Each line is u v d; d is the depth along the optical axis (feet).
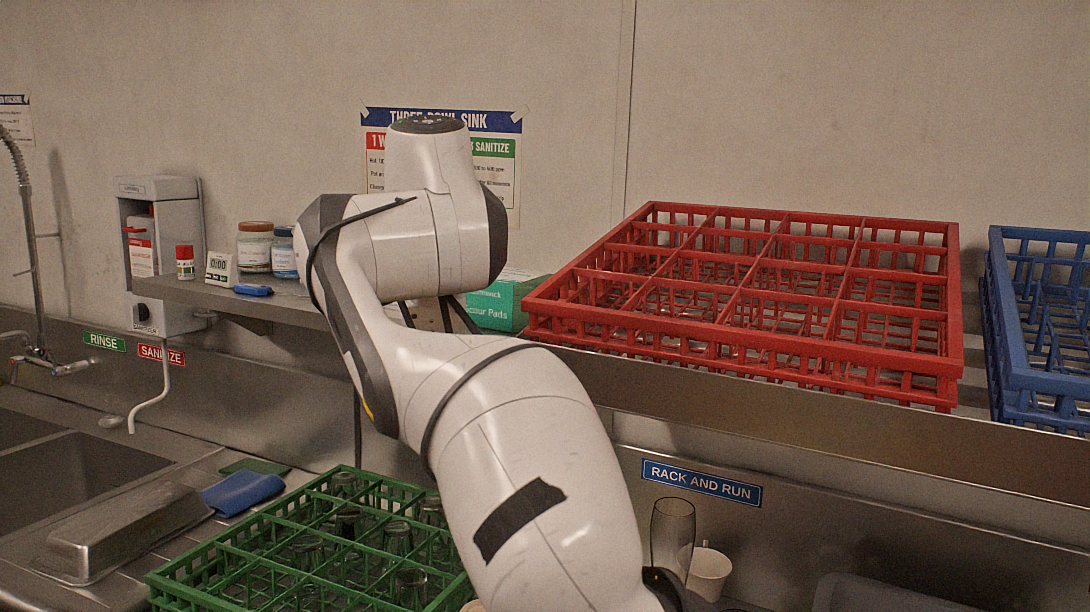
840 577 4.106
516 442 1.337
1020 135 3.712
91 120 6.875
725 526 4.705
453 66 5.076
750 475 4.571
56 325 7.577
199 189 6.364
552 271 5.021
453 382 1.489
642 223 4.033
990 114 3.751
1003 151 3.755
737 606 4.688
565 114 4.771
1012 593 4.035
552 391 1.447
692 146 4.442
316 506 5.305
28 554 5.062
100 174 6.962
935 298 3.808
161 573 4.324
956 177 3.865
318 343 6.120
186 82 6.245
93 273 7.284
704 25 4.287
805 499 4.443
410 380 1.539
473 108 5.066
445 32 5.056
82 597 4.627
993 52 3.701
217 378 6.639
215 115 6.167
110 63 6.617
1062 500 2.400
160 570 4.324
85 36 6.696
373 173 5.546
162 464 6.536
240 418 6.599
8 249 7.840
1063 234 3.526
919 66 3.849
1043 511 3.970
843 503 4.347
